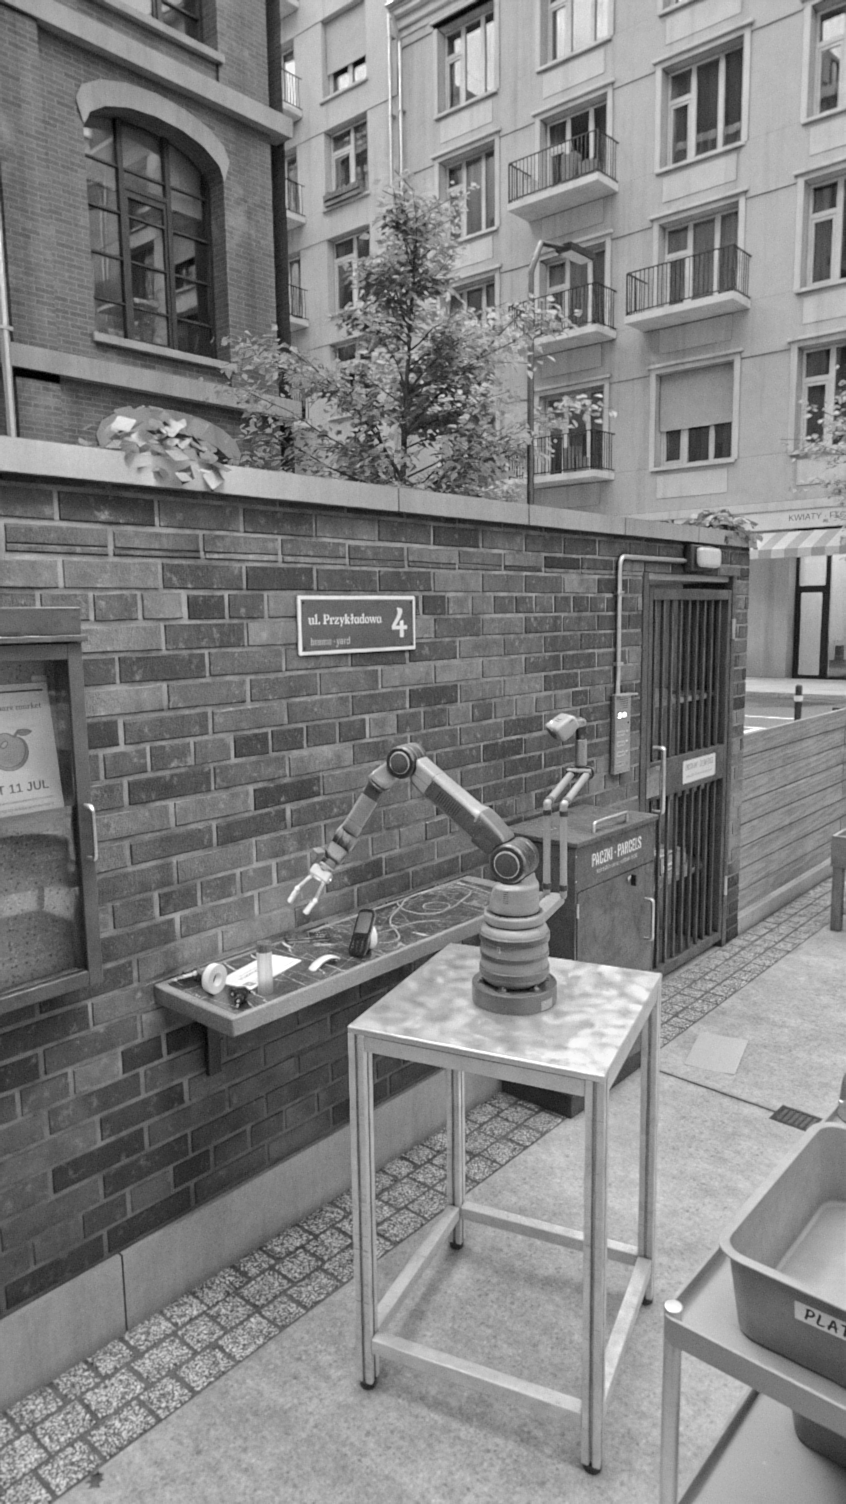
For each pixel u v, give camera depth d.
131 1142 2.427
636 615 4.169
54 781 2.140
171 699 2.408
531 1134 3.345
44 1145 2.245
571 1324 2.458
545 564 3.611
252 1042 2.704
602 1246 1.946
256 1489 2.007
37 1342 2.259
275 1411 2.203
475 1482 2.016
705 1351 1.270
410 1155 3.226
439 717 3.211
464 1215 2.723
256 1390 2.263
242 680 2.572
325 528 2.753
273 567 2.620
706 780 4.847
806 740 5.950
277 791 2.698
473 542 3.271
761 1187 1.413
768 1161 3.168
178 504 2.376
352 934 2.787
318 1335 2.433
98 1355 2.373
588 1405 2.008
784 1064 3.838
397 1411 2.198
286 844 2.741
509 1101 3.573
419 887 3.212
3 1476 2.042
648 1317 2.478
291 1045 2.820
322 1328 2.456
